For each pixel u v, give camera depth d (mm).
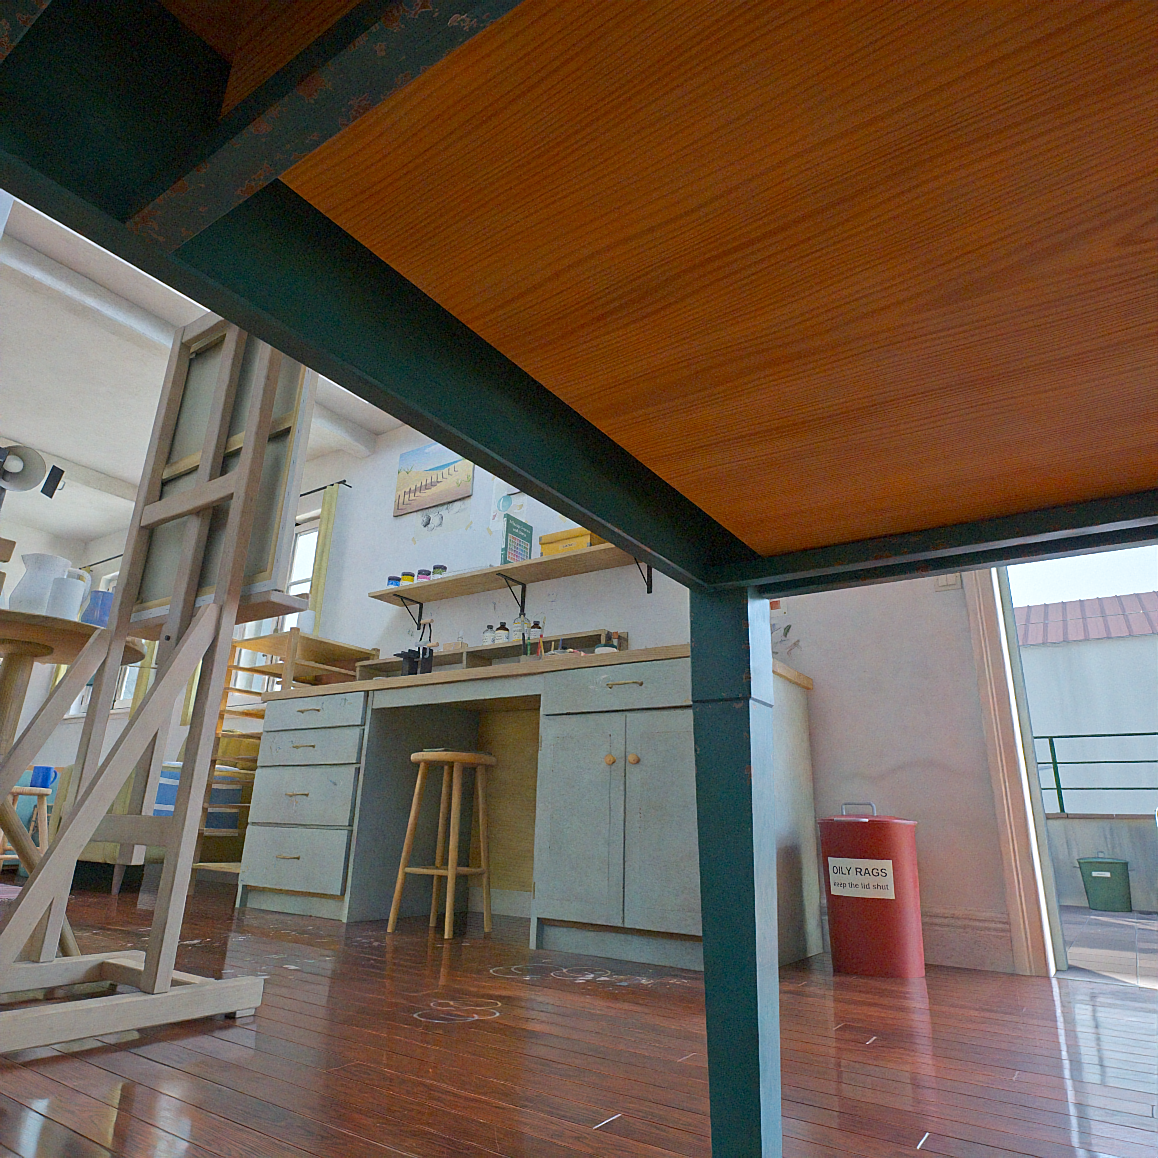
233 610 1551
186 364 2031
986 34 258
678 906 2108
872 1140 954
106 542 6620
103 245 336
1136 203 323
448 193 330
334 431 4496
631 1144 918
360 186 328
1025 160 305
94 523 6388
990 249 351
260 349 1920
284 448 1721
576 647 3379
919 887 2426
